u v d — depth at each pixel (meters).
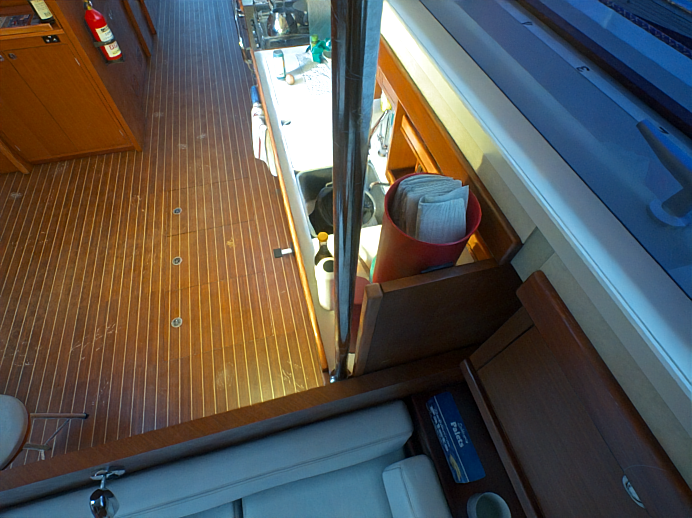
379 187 1.391
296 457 0.955
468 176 0.564
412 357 0.878
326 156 1.457
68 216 2.430
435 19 0.702
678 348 0.325
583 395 0.417
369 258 1.172
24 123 2.412
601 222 0.409
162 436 0.801
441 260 0.524
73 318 2.005
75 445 1.646
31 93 2.273
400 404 1.040
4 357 1.878
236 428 0.820
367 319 0.575
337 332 0.631
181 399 1.762
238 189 2.581
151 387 1.794
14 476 0.757
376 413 1.022
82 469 0.765
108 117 2.521
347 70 0.228
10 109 2.319
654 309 0.347
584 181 0.446
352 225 0.364
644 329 0.336
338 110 0.256
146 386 1.797
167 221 2.409
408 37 0.678
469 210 0.548
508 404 0.682
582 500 0.530
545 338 0.462
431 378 0.927
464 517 0.915
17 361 1.866
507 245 0.500
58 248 2.278
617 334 0.360
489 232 0.538
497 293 0.642
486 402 0.756
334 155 0.297
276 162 1.391
